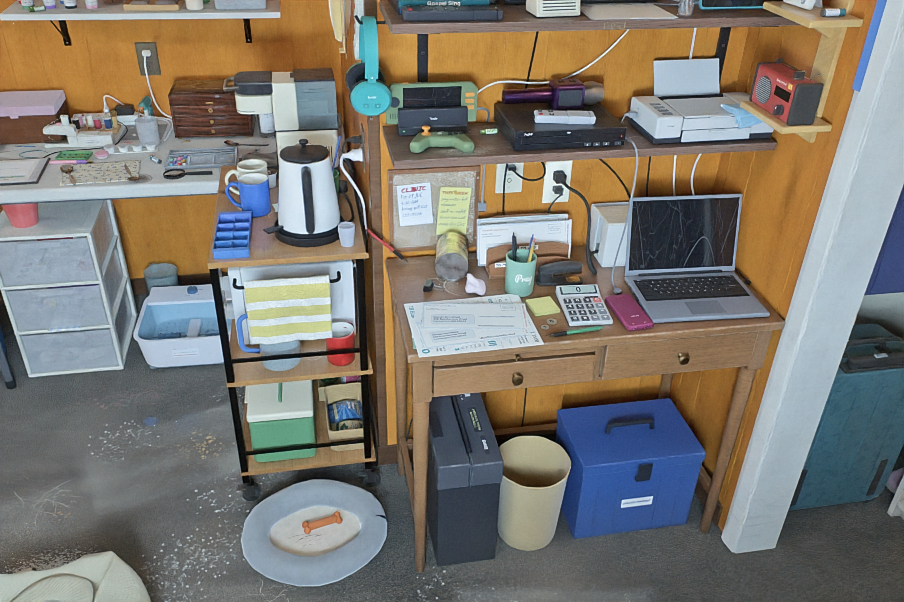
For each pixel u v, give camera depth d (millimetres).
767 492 2099
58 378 2789
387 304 2170
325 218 1970
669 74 1915
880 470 2284
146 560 2139
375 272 2103
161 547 2177
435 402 2156
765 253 1949
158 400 2702
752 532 2178
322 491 2245
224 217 2063
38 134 2649
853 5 1582
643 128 1853
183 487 2366
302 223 1955
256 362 2167
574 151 1761
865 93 1552
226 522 2257
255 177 2124
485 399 2417
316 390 2580
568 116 1771
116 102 2862
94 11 2523
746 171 2005
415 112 1784
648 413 2277
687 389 2420
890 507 2345
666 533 2267
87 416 2624
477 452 2003
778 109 1649
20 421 2595
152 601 2032
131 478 2392
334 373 2138
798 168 1794
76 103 2839
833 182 1662
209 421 2618
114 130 2754
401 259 2037
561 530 2265
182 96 2654
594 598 2075
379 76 1743
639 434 2200
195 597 2045
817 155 1725
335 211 1995
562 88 1822
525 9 1681
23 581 1862
